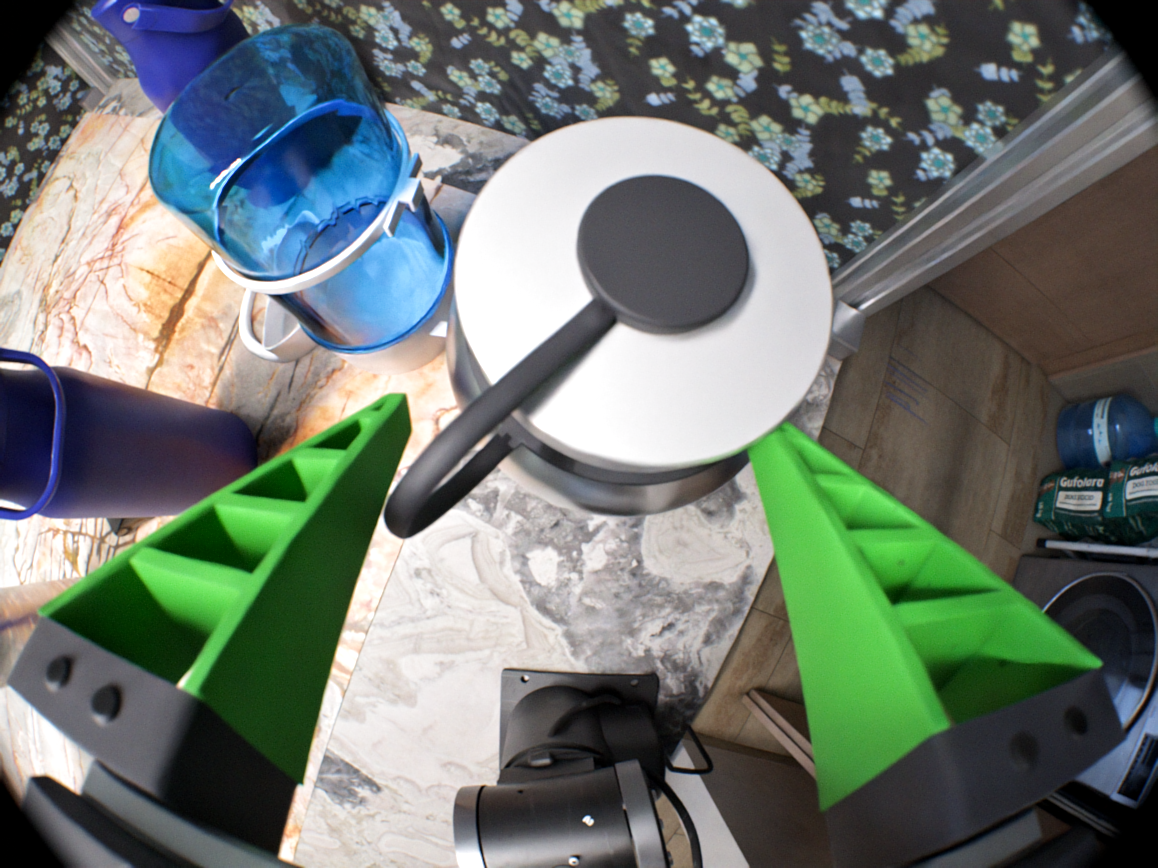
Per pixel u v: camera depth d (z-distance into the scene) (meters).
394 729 0.292
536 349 0.077
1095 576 0.807
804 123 0.214
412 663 0.298
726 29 0.176
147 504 0.195
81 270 0.306
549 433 0.082
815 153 0.231
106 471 0.156
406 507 0.073
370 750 0.289
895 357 1.234
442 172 0.331
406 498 0.072
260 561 0.066
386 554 0.303
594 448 0.082
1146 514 0.741
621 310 0.076
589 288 0.078
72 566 0.281
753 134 0.241
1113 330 0.838
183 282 0.312
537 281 0.084
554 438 0.082
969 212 0.173
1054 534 1.223
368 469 0.079
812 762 0.733
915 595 0.064
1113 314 0.792
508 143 0.336
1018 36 0.089
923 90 0.150
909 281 0.249
